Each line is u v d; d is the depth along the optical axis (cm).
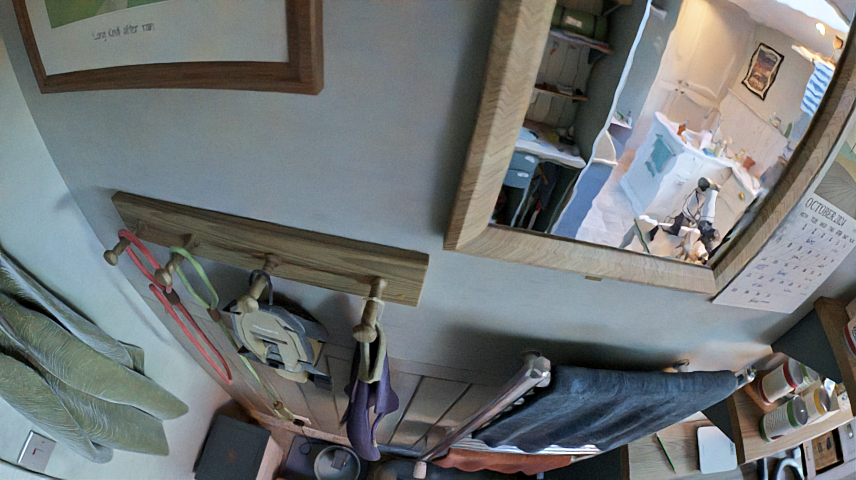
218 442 109.4
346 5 22.9
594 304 40.3
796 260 24.6
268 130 32.5
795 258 24.5
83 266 56.0
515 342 50.3
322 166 34.3
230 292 58.5
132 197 44.2
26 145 38.4
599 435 48.7
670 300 36.6
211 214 42.5
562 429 48.5
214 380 119.5
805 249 23.0
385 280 41.2
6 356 29.6
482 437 59.0
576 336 46.3
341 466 130.3
